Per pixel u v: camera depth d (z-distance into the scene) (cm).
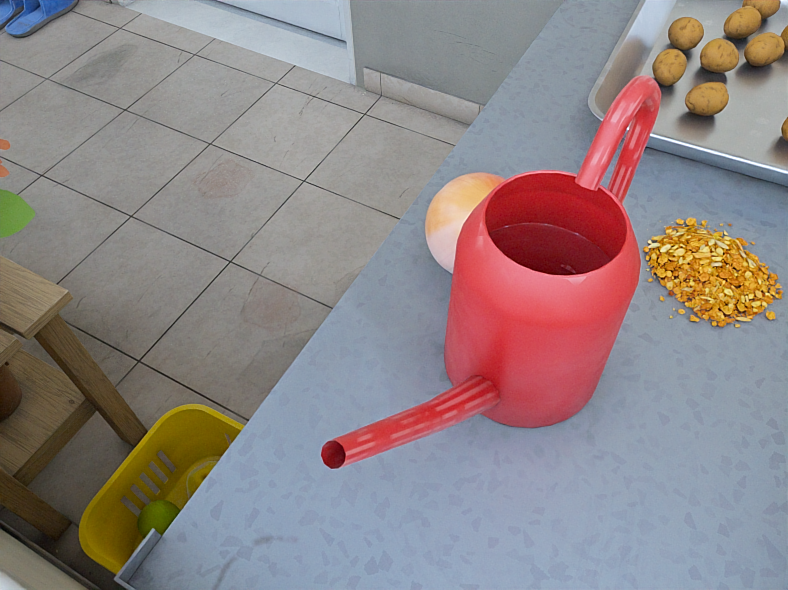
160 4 238.4
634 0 75.2
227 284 160.6
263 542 39.6
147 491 122.7
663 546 39.1
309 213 174.6
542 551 39.0
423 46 184.1
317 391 45.6
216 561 39.0
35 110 202.6
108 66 216.0
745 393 45.0
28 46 223.3
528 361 37.1
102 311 156.3
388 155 187.9
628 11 73.9
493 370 39.3
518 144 60.8
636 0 75.2
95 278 162.4
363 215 173.8
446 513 40.4
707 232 52.4
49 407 120.8
